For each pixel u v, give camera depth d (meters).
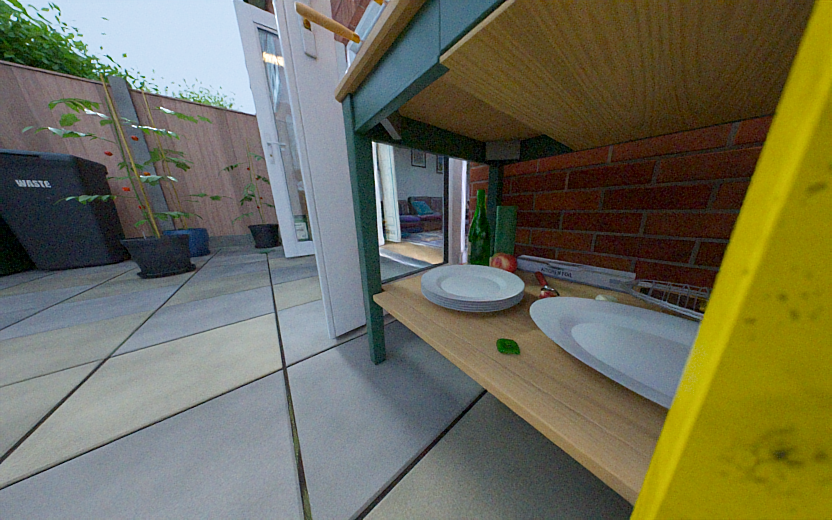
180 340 0.754
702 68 0.258
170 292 1.210
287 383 0.564
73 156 1.638
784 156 0.056
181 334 0.790
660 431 0.208
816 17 0.061
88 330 0.828
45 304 1.076
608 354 0.308
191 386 0.553
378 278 0.561
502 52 0.225
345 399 0.508
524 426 0.436
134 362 0.647
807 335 0.055
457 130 0.650
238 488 0.348
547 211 0.815
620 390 0.254
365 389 0.535
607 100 0.333
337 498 0.335
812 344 0.055
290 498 0.335
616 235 0.667
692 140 0.519
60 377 0.591
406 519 0.309
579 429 0.211
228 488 0.348
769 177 0.062
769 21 0.193
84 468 0.379
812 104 0.050
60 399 0.523
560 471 0.361
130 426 0.452
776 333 0.059
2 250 1.595
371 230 0.520
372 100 0.372
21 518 0.318
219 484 0.354
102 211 1.844
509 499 0.328
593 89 0.301
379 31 0.288
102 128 2.045
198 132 2.447
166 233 1.997
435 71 0.254
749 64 0.252
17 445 0.425
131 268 1.753
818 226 0.052
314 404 0.496
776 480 0.063
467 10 0.200
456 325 0.400
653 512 0.089
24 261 1.727
